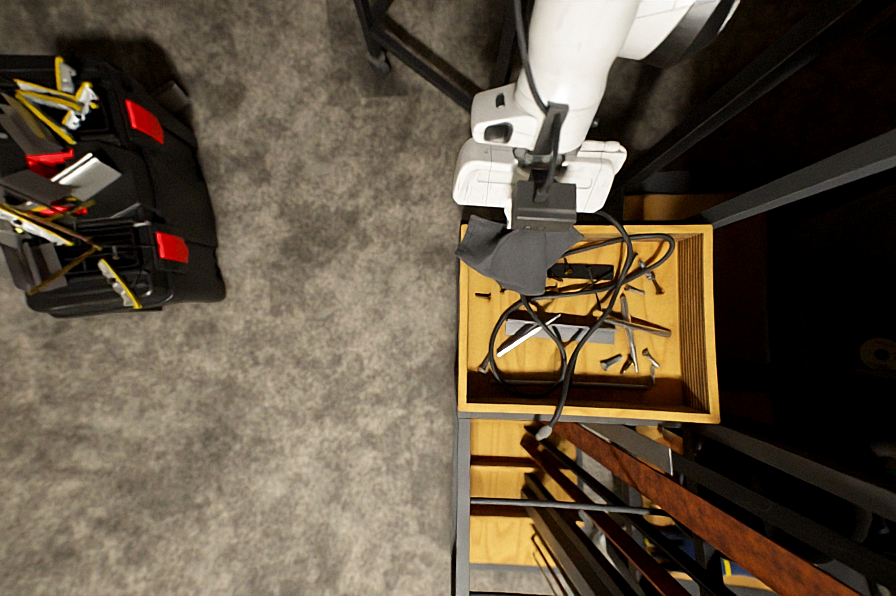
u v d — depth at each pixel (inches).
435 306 50.84
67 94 39.30
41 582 48.89
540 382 25.31
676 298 26.02
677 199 42.97
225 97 52.46
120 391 50.11
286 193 51.73
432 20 53.22
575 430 35.95
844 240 36.56
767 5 53.26
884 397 41.95
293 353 50.41
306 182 51.84
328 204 51.66
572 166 18.61
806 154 52.14
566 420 25.96
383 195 51.77
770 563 19.00
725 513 20.91
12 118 38.20
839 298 42.54
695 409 24.28
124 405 50.01
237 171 51.88
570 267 26.01
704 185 43.27
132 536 49.11
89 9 52.96
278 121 52.32
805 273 40.95
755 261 42.43
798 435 34.87
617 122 52.44
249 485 49.41
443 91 44.84
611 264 26.16
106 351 50.40
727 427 22.95
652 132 52.35
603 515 31.24
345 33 52.99
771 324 42.35
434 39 53.07
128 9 53.01
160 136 43.38
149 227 40.05
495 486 47.24
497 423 46.04
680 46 15.94
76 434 49.81
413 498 49.31
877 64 52.76
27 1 52.93
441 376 50.26
